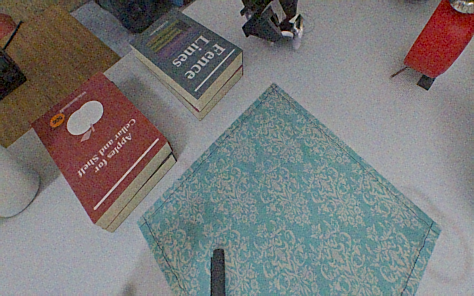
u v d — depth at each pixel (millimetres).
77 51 485
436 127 279
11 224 242
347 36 374
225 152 273
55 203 251
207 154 273
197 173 261
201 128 293
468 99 299
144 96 326
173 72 288
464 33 228
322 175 253
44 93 426
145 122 252
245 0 308
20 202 240
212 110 307
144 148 235
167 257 218
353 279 203
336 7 416
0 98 420
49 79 445
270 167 261
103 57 472
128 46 1582
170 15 353
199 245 223
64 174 224
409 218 227
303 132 282
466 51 345
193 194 249
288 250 217
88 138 244
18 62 475
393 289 198
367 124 286
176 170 265
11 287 212
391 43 360
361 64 340
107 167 226
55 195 256
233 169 262
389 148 268
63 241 231
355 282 202
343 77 328
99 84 285
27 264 222
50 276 216
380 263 208
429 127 280
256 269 210
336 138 276
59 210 247
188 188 252
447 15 236
